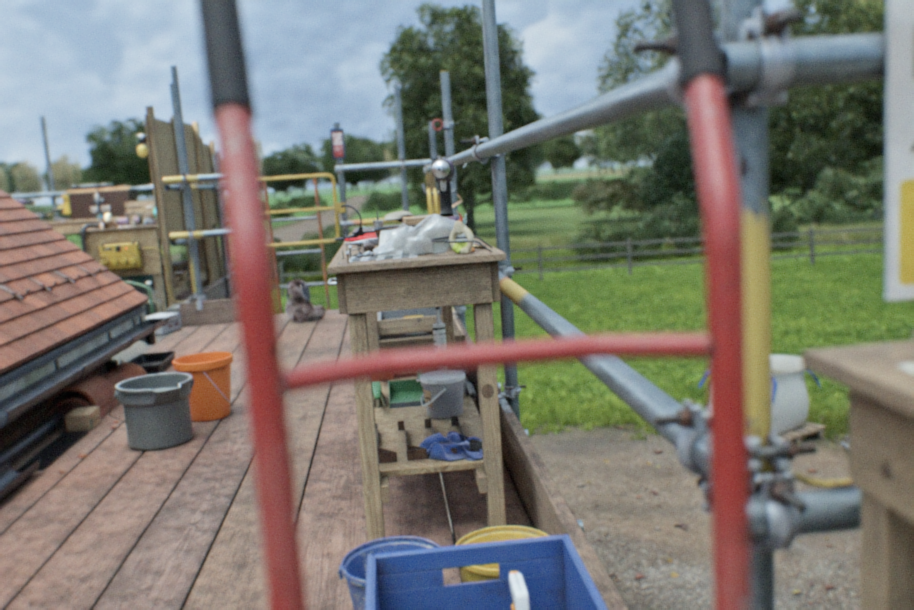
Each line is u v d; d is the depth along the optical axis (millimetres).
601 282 26244
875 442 776
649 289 23903
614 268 30327
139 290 7086
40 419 4148
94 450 3458
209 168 9084
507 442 2867
